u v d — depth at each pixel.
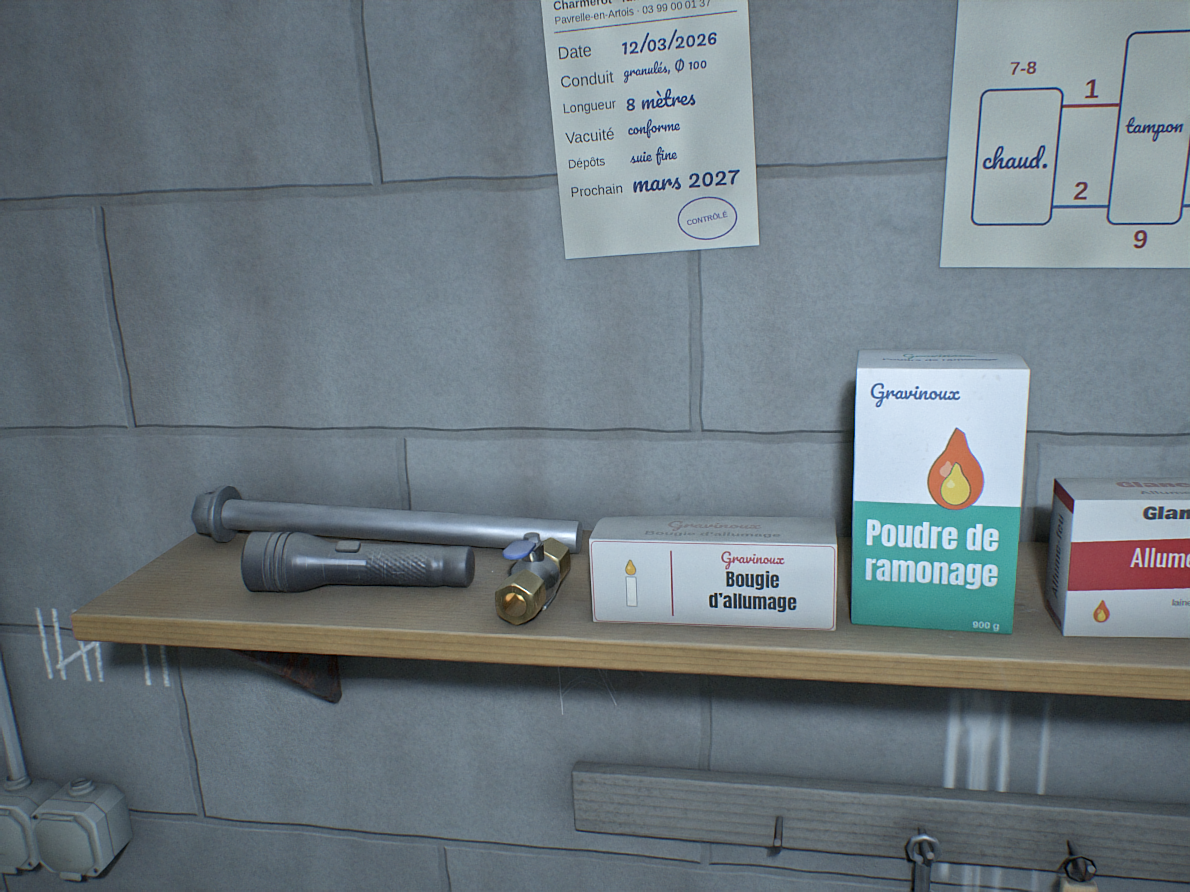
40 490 0.991
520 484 0.893
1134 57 0.714
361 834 1.030
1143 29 0.709
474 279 0.851
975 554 0.664
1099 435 0.790
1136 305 0.759
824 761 0.910
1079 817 0.856
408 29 0.805
